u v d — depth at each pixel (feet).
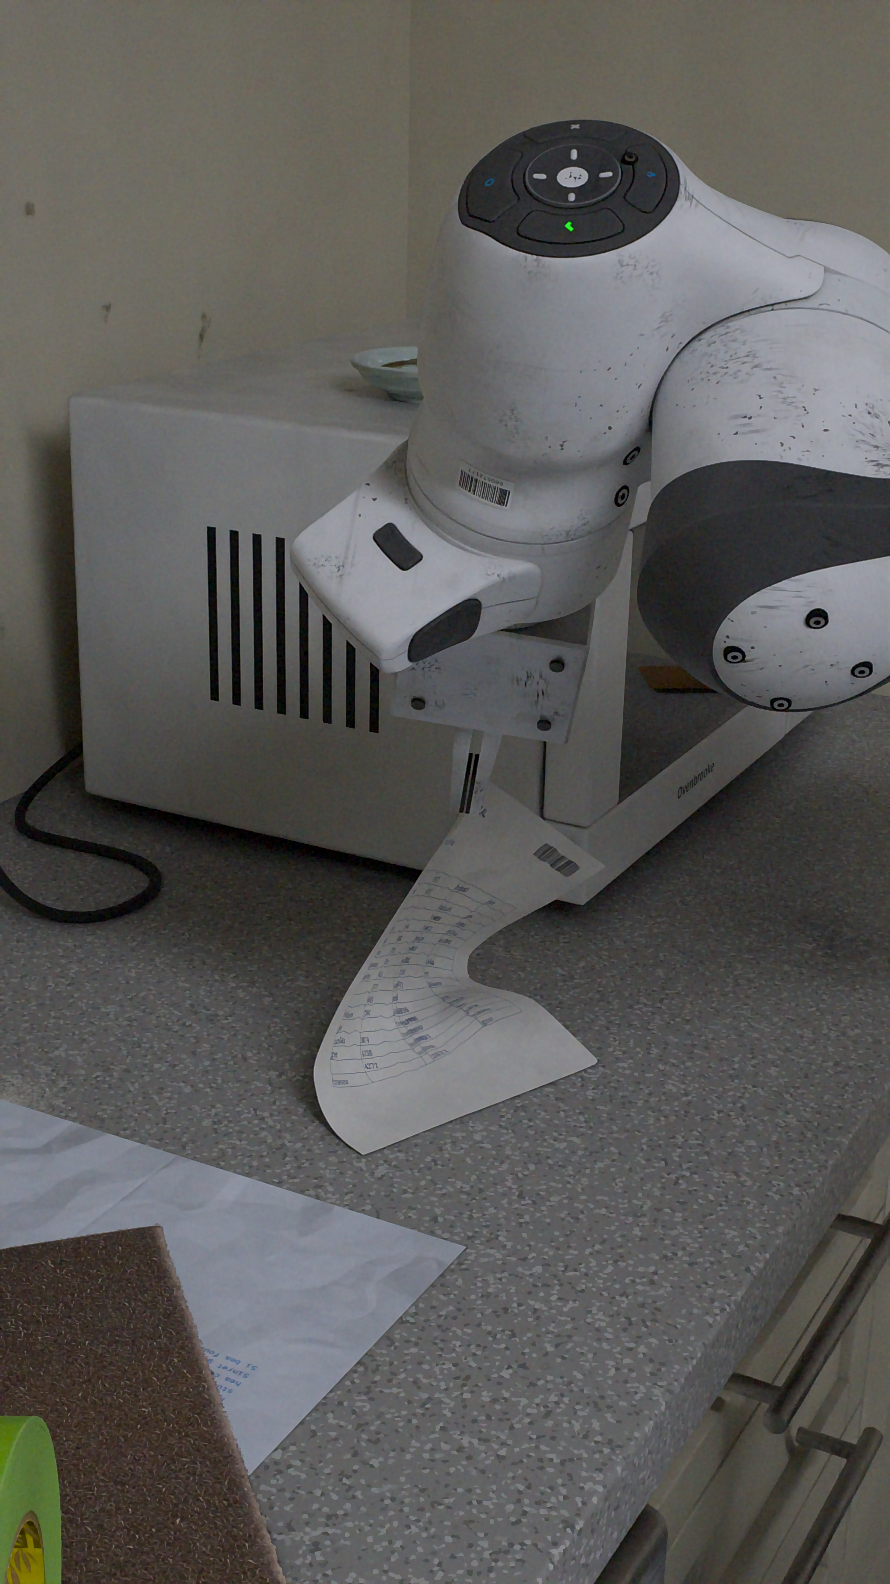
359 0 5.078
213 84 4.609
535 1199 2.971
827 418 2.136
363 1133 3.127
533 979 3.650
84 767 4.315
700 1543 3.334
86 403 4.020
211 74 4.595
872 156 4.869
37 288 4.206
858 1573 4.610
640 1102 3.244
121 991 3.566
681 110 5.051
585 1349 2.639
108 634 4.172
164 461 3.974
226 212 4.746
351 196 5.216
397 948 3.305
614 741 3.816
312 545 2.504
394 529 2.488
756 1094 3.277
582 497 2.405
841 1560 4.406
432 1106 3.210
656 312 2.205
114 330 4.458
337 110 5.083
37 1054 3.345
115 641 4.169
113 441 4.016
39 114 4.112
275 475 3.863
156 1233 2.831
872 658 2.149
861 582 2.077
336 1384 2.559
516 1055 3.330
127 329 4.498
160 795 4.238
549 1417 2.509
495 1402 2.534
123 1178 2.993
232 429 3.877
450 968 3.552
